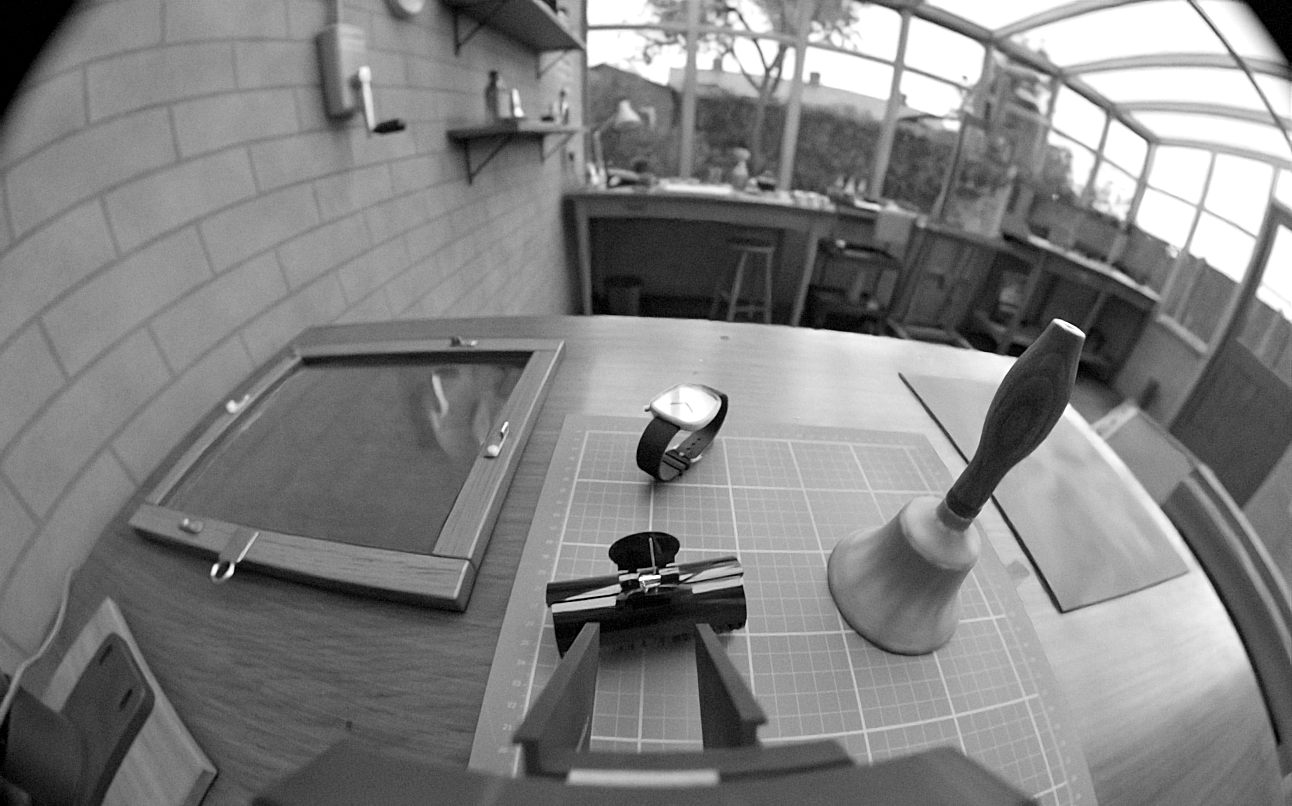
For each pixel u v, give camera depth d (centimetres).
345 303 57.8
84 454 17.8
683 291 280.1
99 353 18.7
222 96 23.7
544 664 17.2
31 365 10.7
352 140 49.6
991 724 14.5
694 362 38.6
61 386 14.6
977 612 19.1
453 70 71.9
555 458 27.4
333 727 13.7
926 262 221.8
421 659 16.9
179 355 29.0
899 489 26.4
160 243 23.3
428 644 17.5
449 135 77.9
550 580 20.5
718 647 10.6
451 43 67.1
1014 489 26.7
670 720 15.6
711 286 276.9
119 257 18.6
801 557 22.1
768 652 18.0
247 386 34.6
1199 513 26.1
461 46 69.6
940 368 41.5
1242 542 22.5
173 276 26.2
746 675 17.2
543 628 18.5
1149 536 22.5
